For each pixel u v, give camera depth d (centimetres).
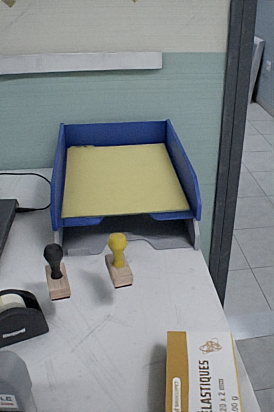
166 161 94.3
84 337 59.6
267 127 342.5
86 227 83.6
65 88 98.9
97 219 74.5
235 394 46.6
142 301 66.5
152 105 104.3
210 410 44.8
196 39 98.4
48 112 100.9
